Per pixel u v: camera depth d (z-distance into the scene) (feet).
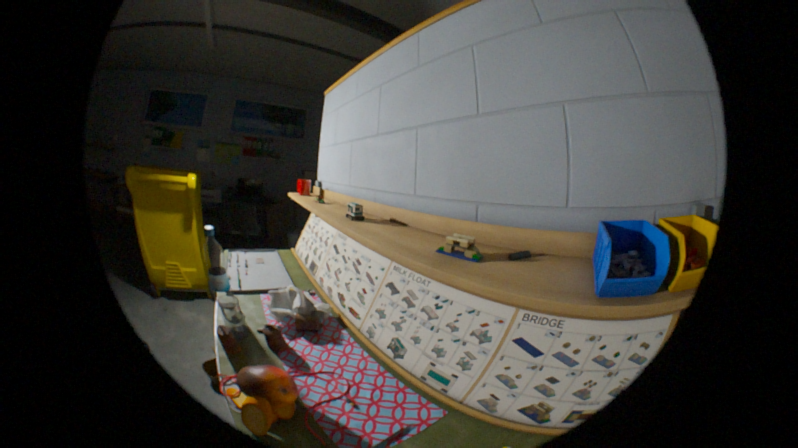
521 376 0.609
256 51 7.897
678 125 0.378
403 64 2.522
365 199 2.891
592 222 0.907
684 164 0.332
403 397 0.770
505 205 1.438
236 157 10.346
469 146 1.739
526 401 0.397
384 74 2.825
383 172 2.621
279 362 0.896
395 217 2.201
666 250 0.215
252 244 9.086
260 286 2.113
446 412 0.564
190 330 1.500
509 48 1.462
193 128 8.049
